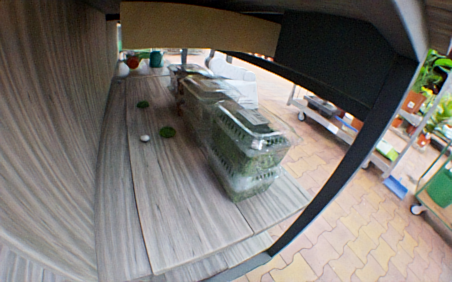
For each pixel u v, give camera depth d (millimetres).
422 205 848
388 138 2112
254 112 365
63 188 204
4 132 96
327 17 263
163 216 342
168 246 293
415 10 70
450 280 461
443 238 718
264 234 647
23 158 123
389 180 1252
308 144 1540
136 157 470
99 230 286
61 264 137
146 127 598
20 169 115
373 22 106
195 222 343
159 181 416
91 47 461
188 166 473
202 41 345
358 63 242
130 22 258
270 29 390
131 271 242
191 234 320
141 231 308
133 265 251
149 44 301
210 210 372
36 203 130
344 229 836
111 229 295
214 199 398
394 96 198
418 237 756
